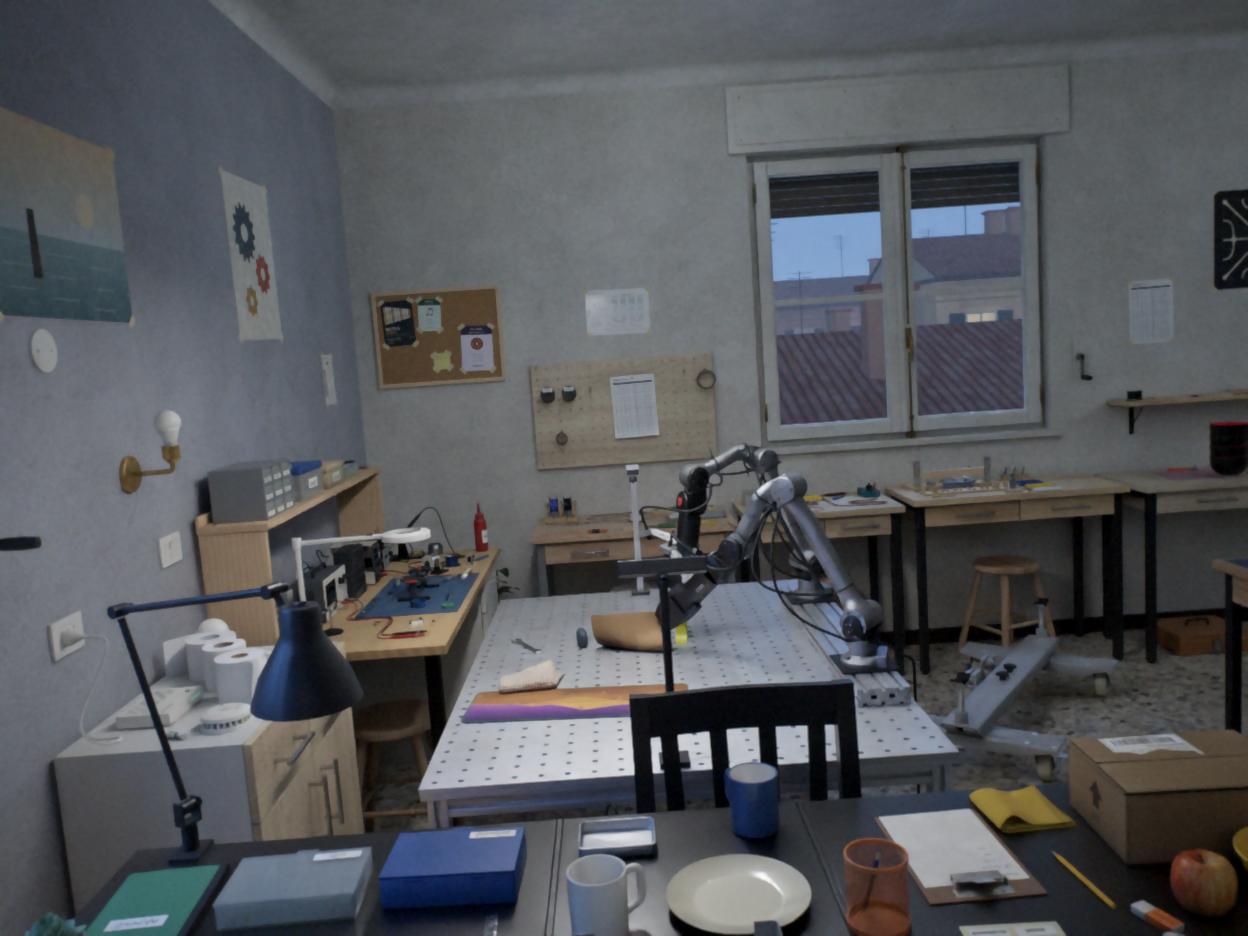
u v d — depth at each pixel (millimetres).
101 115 2407
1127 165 4642
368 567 3691
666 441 4732
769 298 4715
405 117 4568
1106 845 1452
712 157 4609
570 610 3158
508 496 4778
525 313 4679
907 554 4840
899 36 4275
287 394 3651
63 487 2129
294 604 1433
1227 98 4613
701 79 4565
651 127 4589
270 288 3543
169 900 1459
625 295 4675
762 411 4824
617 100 4573
